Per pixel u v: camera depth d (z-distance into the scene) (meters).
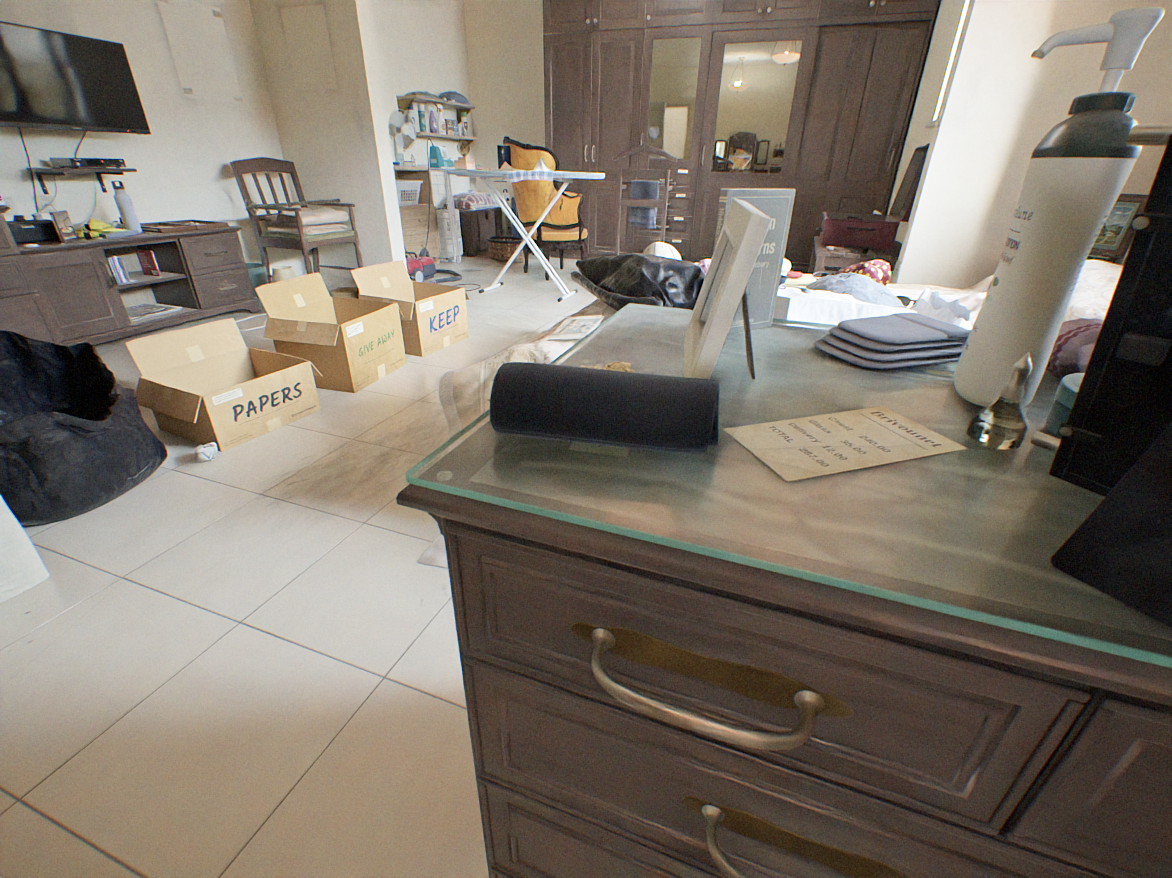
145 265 3.101
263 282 3.732
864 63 4.322
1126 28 0.343
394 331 2.615
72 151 2.886
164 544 1.441
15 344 1.615
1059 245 0.376
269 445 1.947
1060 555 0.257
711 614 0.309
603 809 0.436
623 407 0.338
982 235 2.773
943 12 3.842
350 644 1.157
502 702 0.417
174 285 3.252
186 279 3.193
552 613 0.356
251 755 0.938
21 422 1.348
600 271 1.742
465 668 0.415
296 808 0.864
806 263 5.087
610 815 0.436
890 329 0.539
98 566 1.359
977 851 0.315
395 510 1.602
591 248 5.708
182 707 1.017
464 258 5.791
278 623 1.205
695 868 0.424
